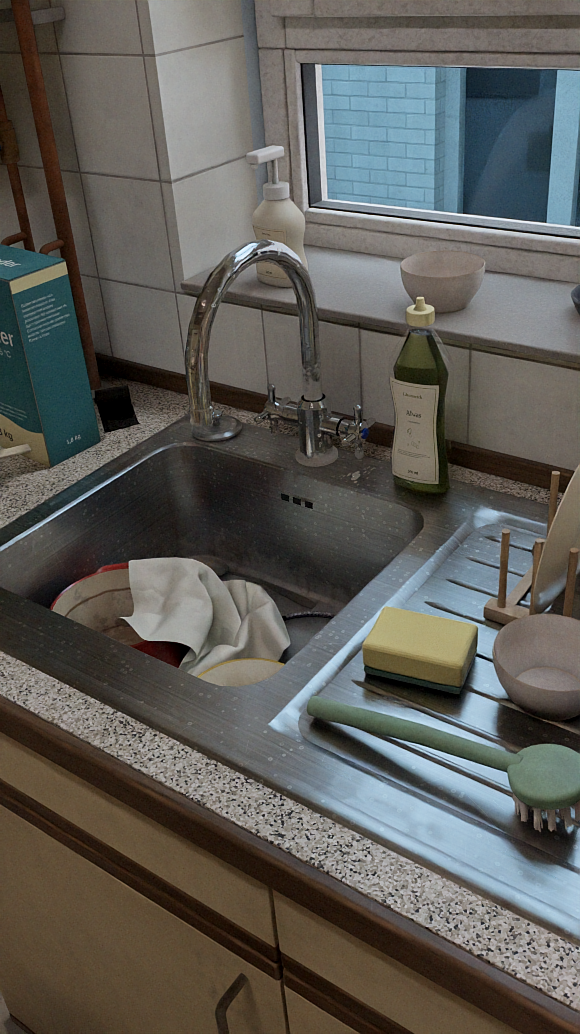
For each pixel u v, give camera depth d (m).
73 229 1.404
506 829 0.727
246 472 1.245
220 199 1.339
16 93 1.342
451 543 1.043
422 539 1.050
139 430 1.326
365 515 1.156
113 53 1.209
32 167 1.393
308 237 1.414
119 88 1.230
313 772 0.779
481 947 0.643
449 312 1.149
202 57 1.239
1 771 0.996
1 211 1.480
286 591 1.261
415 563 1.013
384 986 0.744
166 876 0.882
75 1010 1.232
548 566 0.845
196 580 1.134
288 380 1.297
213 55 1.254
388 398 1.212
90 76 1.249
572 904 0.663
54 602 1.137
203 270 1.349
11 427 1.269
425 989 0.711
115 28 1.189
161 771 0.795
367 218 1.347
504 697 0.846
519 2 1.072
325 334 1.223
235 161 1.343
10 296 1.130
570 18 1.069
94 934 1.062
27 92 1.328
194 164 1.279
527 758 0.726
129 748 0.819
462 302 1.138
